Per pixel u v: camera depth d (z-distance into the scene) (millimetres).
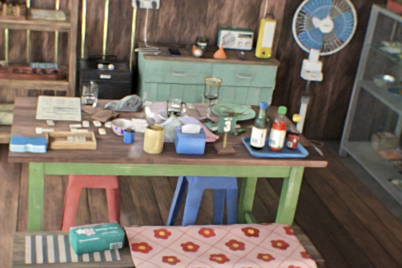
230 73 4306
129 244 2594
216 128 2993
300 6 4247
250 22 4565
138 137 2843
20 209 3632
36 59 4400
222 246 2653
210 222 3723
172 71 4220
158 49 4314
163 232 2691
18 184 3901
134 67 4552
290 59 4743
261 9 4538
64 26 3963
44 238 2571
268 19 4288
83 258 2471
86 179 3102
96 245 2499
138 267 2443
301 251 2678
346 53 4804
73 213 3152
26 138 2617
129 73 4196
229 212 3311
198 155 2732
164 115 3099
